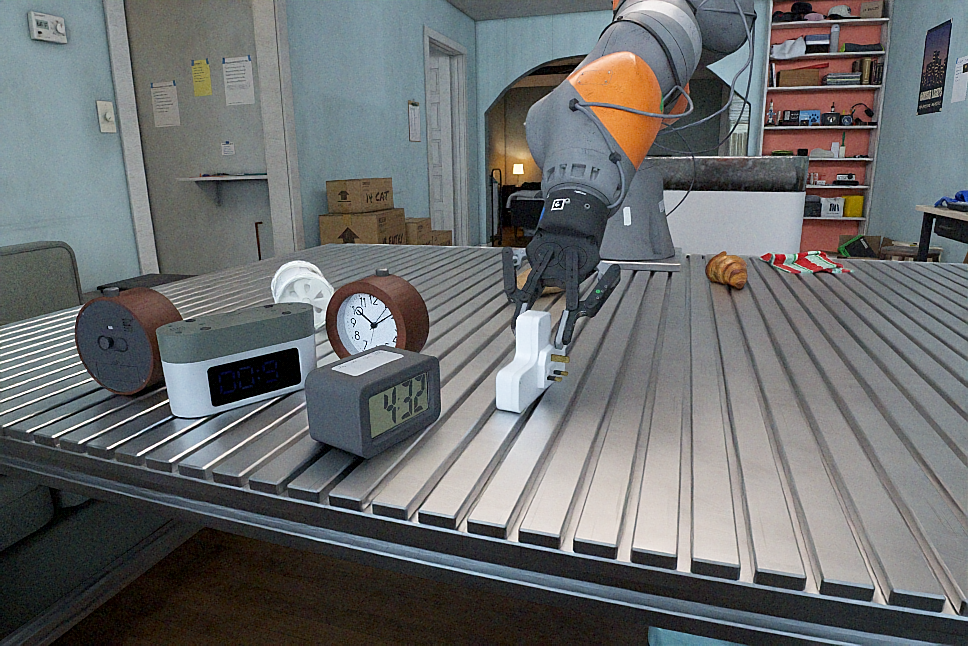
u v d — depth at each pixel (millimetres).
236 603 1389
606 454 501
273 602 1393
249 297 1136
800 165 2043
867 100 5307
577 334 873
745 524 414
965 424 533
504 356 786
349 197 3462
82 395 657
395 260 1541
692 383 655
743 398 609
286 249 3411
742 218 2167
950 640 335
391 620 1333
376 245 1827
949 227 2838
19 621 1106
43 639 1018
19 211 1891
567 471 475
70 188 2061
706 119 810
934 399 591
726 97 8766
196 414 587
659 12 777
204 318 624
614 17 878
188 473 497
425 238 4108
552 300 1061
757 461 481
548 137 716
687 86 1276
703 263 1472
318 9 3456
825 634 365
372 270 1395
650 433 537
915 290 1088
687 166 2215
